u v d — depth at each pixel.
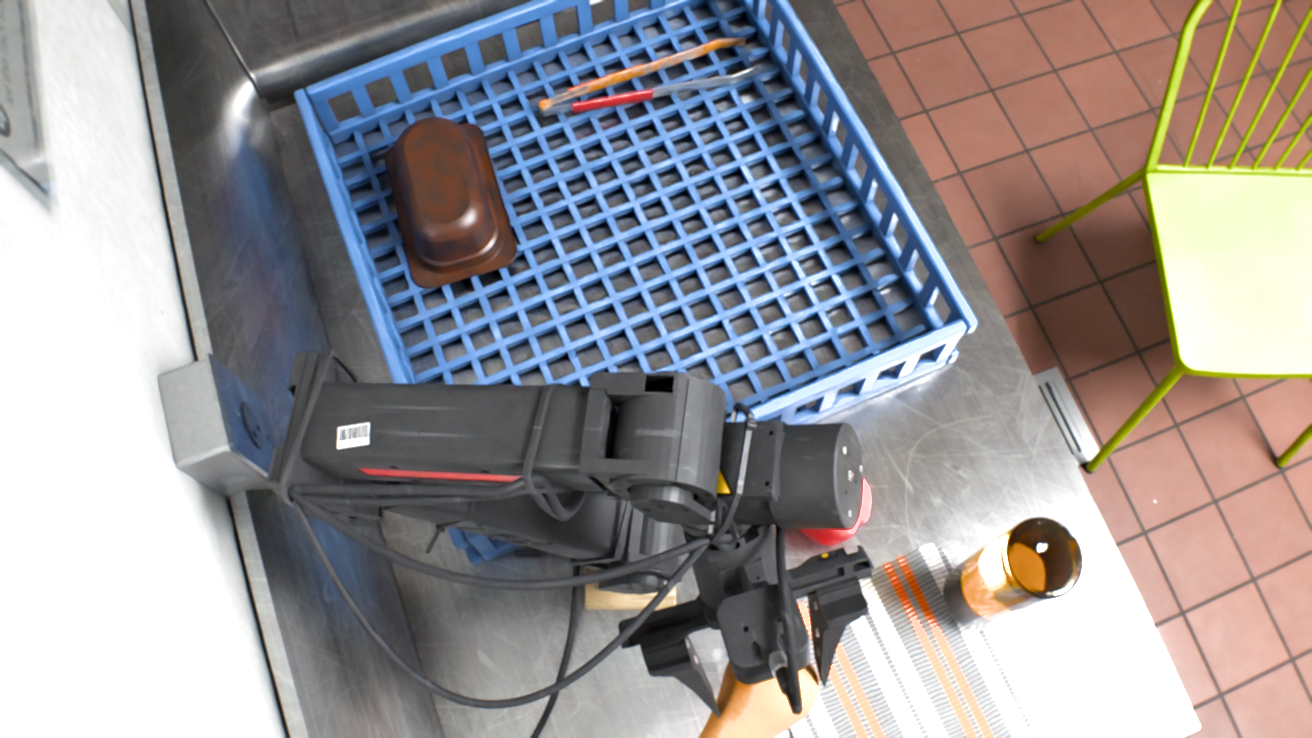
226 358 0.816
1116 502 1.879
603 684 0.972
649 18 1.202
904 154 1.149
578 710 0.965
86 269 0.649
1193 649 1.785
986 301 1.088
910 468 1.031
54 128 0.664
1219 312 1.574
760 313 1.091
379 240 1.133
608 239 1.109
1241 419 1.922
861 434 1.045
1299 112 2.148
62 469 0.527
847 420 1.050
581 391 0.625
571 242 1.125
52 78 0.686
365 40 1.186
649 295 1.087
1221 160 2.111
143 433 0.657
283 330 0.905
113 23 0.872
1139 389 1.949
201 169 0.887
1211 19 2.234
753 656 0.621
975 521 1.012
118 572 0.552
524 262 1.118
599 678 0.974
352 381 0.720
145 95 0.909
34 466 0.491
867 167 1.059
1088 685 0.955
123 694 0.506
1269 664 1.769
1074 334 1.990
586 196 1.127
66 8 0.757
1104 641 0.968
